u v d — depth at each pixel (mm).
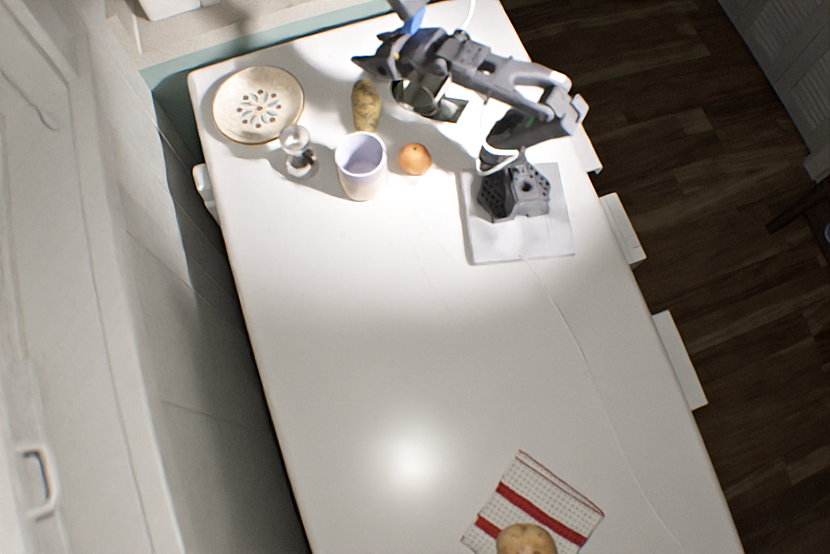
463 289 869
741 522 1574
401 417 816
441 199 909
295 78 943
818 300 1768
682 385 848
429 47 714
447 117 935
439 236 892
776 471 1615
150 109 1021
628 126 1935
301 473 793
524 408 821
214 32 985
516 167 833
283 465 1227
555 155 933
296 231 892
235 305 1283
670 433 811
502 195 878
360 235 891
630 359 841
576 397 825
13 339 547
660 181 1878
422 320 855
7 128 630
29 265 582
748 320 1747
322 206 904
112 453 529
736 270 1793
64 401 542
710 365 1706
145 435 535
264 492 988
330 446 804
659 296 1767
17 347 545
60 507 493
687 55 2029
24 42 554
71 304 570
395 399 823
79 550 503
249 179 916
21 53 566
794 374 1699
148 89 1046
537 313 859
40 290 574
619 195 1861
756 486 1603
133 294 645
